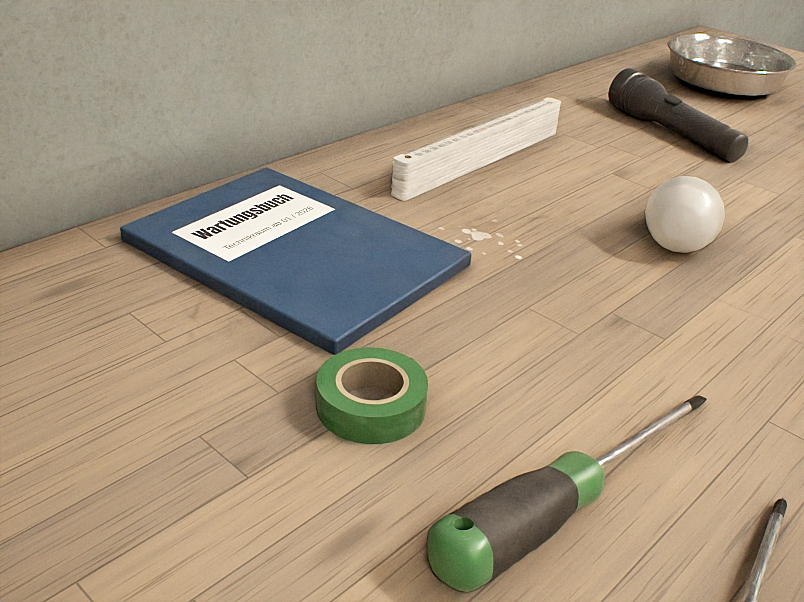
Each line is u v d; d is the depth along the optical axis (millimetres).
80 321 532
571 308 582
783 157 844
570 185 752
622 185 759
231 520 404
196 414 466
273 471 434
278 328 540
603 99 954
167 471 428
